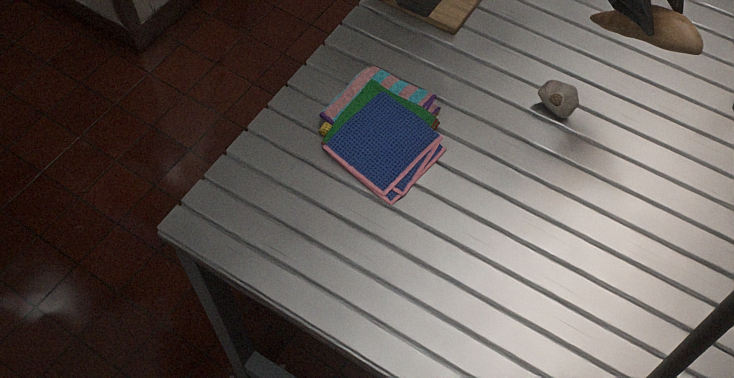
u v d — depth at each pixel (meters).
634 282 1.110
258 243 1.150
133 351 1.918
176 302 1.987
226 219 1.173
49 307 1.983
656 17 1.097
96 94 2.360
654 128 1.257
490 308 1.091
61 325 1.956
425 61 1.341
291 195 1.195
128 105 2.336
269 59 2.429
